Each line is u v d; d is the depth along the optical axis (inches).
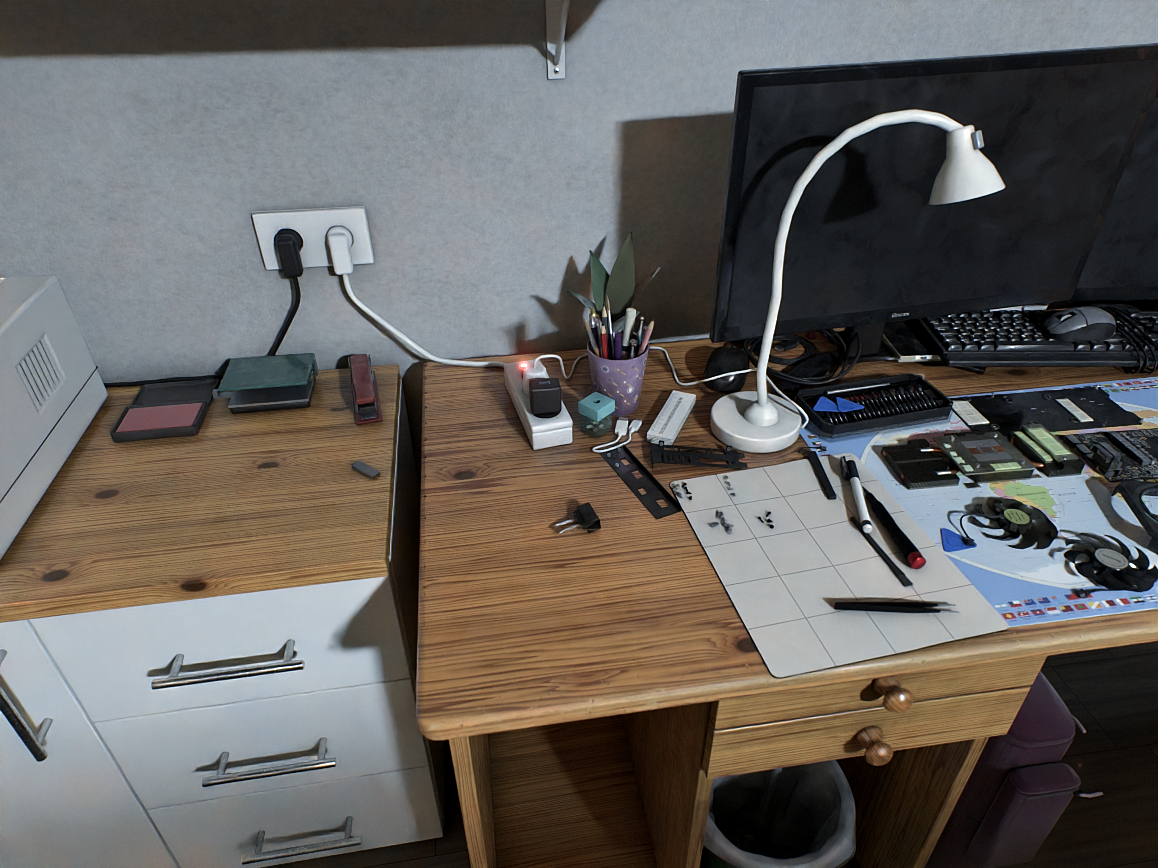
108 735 38.93
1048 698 41.62
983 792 43.35
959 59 34.89
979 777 43.13
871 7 41.78
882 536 33.94
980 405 42.59
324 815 45.87
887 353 46.82
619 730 56.09
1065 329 45.32
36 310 38.72
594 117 42.73
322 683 39.26
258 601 35.40
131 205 41.66
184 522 36.52
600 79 41.66
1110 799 54.60
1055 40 44.37
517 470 38.30
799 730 32.69
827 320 41.47
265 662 37.74
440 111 41.33
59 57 37.42
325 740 41.60
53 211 41.26
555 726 56.40
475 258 46.30
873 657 28.68
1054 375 45.35
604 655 28.93
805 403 41.14
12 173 39.95
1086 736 58.58
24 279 40.36
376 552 34.71
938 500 36.06
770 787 49.63
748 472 37.88
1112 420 41.29
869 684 31.53
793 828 49.58
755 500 36.13
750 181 35.88
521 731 56.09
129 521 36.62
